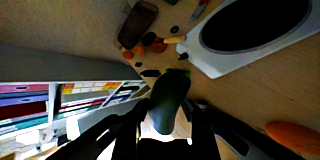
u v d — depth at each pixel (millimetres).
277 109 171
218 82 229
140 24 407
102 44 564
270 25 133
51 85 353
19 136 1141
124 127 54
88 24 432
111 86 634
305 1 115
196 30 209
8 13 297
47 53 426
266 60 178
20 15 312
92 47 550
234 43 159
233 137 59
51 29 384
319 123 145
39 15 333
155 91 87
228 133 58
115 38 569
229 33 163
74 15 379
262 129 183
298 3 118
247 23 150
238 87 205
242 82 201
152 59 369
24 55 353
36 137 1212
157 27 350
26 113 471
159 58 346
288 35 128
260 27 139
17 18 315
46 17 346
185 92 82
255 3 142
